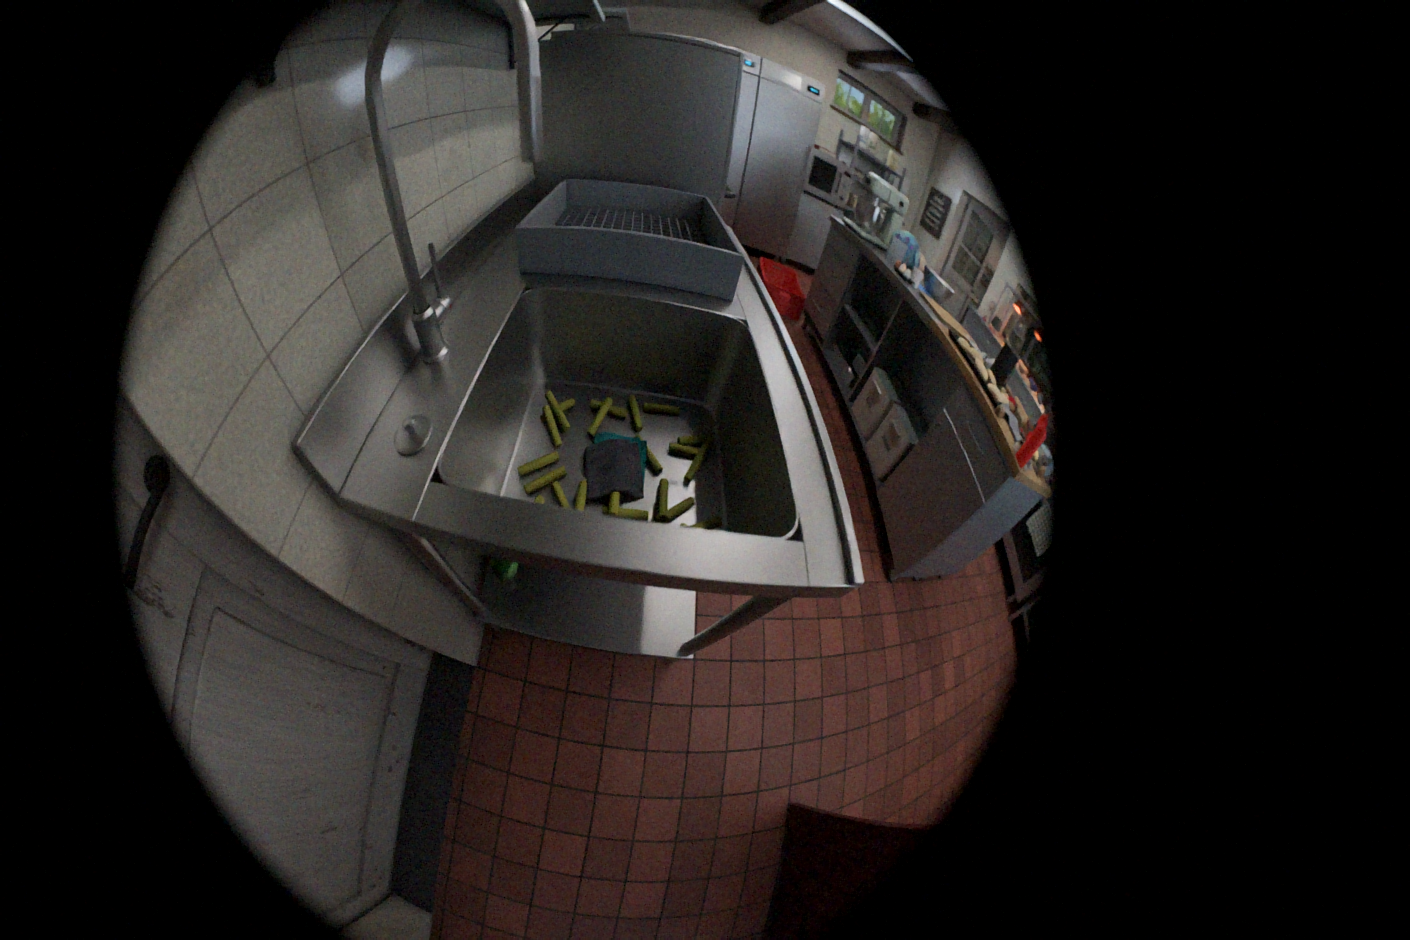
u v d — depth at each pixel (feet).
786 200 7.673
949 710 2.015
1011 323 5.255
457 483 1.456
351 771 1.622
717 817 2.247
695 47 1.666
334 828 1.184
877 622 3.217
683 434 2.311
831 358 5.927
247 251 0.533
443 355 1.633
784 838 1.914
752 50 5.348
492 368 1.729
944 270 6.212
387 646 2.379
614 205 2.989
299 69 0.354
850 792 2.001
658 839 2.177
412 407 1.447
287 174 0.571
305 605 1.453
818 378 6.081
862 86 4.459
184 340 0.373
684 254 1.873
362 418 1.294
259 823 0.537
